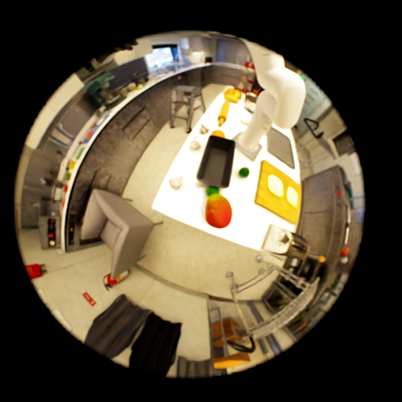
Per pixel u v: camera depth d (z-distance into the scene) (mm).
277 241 253
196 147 392
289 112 82
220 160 402
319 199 599
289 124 117
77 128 440
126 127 813
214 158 406
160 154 1392
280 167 367
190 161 415
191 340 278
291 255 188
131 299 563
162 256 1202
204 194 391
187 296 931
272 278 950
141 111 832
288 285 660
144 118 966
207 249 1160
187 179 406
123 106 580
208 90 1642
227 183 319
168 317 515
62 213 447
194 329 415
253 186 374
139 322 328
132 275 927
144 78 520
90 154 572
